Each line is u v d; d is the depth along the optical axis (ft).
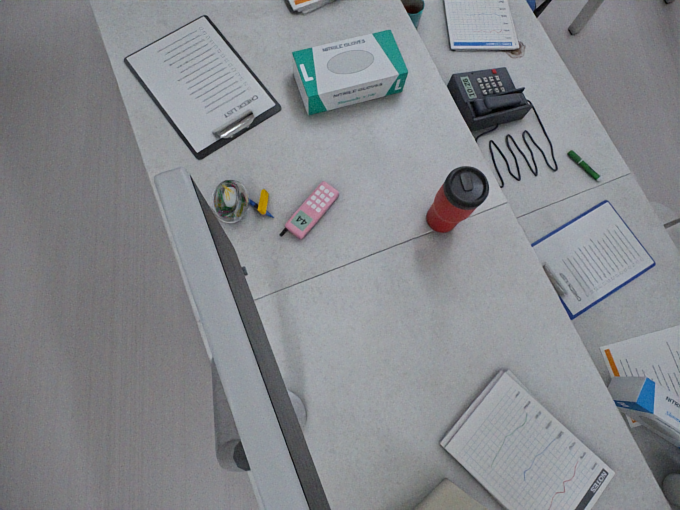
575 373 2.921
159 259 6.435
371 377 2.835
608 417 2.860
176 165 3.130
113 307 6.219
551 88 4.473
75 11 7.438
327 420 2.752
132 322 6.182
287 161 3.190
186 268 1.090
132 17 3.426
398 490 2.673
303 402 2.771
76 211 6.545
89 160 6.765
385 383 2.830
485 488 2.669
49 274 6.284
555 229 4.074
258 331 1.431
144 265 6.399
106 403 5.891
